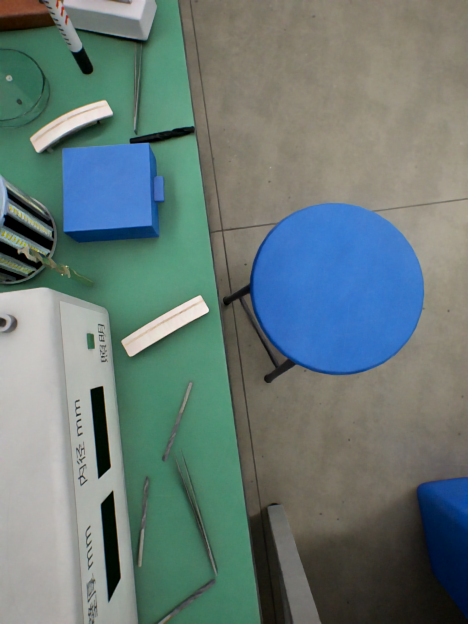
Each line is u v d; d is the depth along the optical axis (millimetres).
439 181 1231
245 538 351
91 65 405
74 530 240
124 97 407
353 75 1280
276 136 1255
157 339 354
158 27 417
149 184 356
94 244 387
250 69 1286
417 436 1132
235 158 1246
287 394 1150
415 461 1123
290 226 595
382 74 1280
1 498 233
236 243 1210
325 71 1283
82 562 245
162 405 366
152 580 347
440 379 1152
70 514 238
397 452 1127
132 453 361
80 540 246
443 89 1272
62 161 398
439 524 983
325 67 1285
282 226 595
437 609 1074
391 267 586
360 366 567
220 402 366
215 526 352
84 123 382
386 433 1134
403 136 1252
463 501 945
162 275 382
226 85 1279
